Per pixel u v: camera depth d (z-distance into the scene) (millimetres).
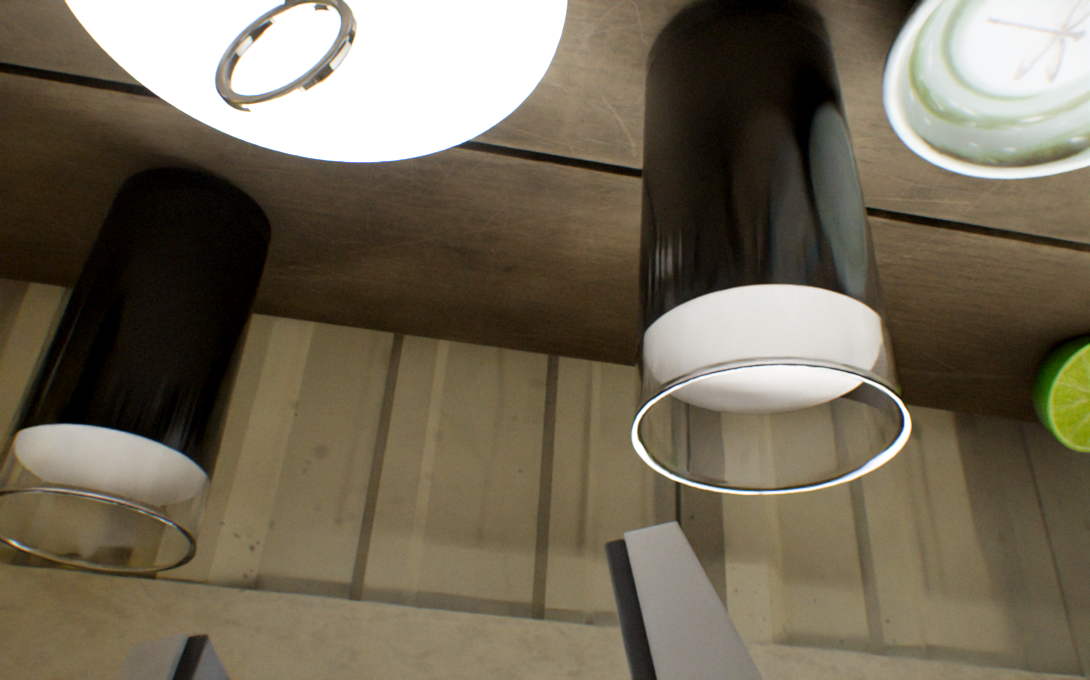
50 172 375
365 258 410
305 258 412
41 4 310
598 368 497
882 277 405
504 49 227
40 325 454
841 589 456
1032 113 315
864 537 471
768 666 404
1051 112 314
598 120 340
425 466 448
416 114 245
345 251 407
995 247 386
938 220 381
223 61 203
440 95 240
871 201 368
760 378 266
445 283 422
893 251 391
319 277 422
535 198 375
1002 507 495
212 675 92
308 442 447
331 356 473
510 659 386
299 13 207
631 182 365
